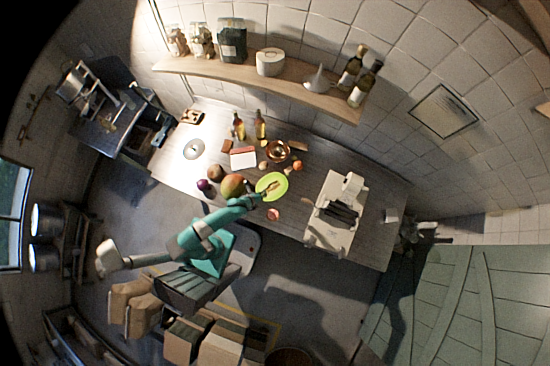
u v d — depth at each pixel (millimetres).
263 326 1762
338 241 1085
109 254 299
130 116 828
